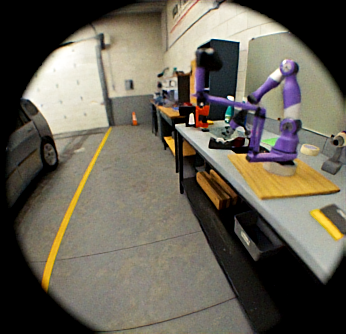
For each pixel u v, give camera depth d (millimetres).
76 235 1502
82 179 2461
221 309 958
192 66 2724
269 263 1012
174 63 3931
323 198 554
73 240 1447
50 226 1588
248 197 615
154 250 1376
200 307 977
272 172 690
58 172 2694
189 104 2974
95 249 1372
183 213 1772
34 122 2257
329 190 569
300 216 483
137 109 5777
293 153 638
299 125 592
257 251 975
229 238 1214
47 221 1651
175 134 2259
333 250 360
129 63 4963
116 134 4733
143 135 4537
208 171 2172
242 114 777
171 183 2312
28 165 1997
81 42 4203
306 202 541
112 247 1398
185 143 2984
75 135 4903
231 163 828
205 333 835
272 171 688
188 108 1444
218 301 1005
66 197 2050
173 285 1113
